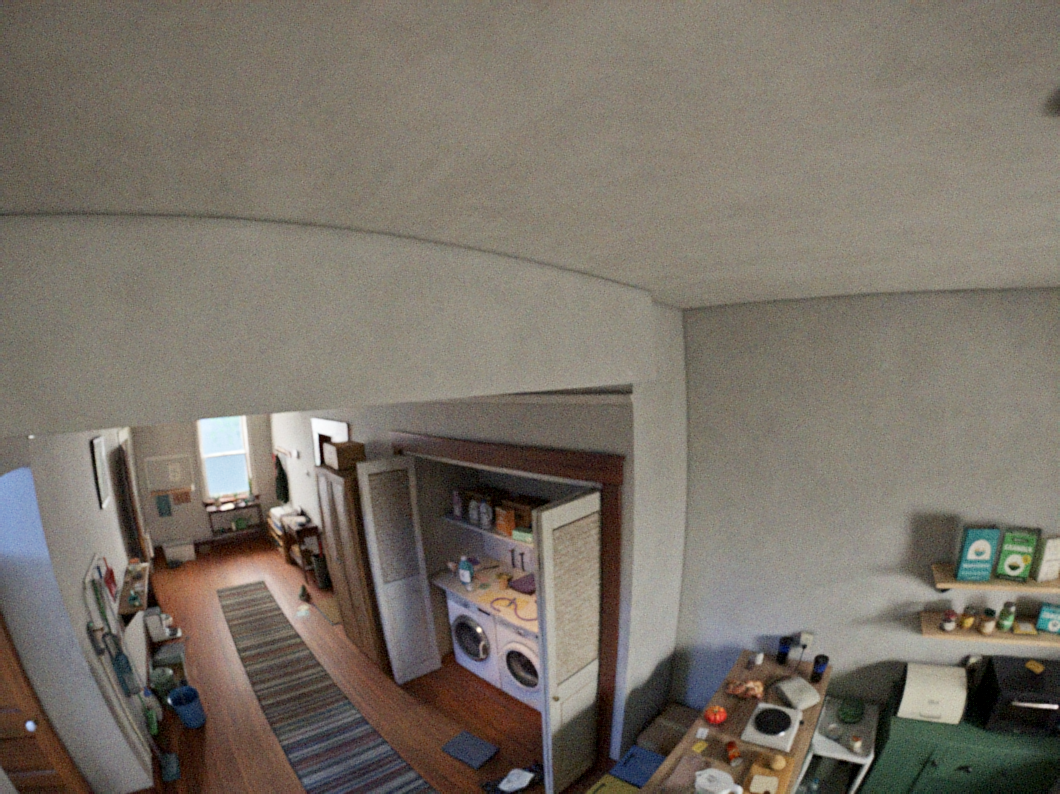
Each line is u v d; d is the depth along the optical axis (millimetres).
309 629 3781
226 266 641
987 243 660
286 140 444
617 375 1560
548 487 3332
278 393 731
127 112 264
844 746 1237
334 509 3336
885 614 1480
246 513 6222
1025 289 966
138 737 1365
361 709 2649
